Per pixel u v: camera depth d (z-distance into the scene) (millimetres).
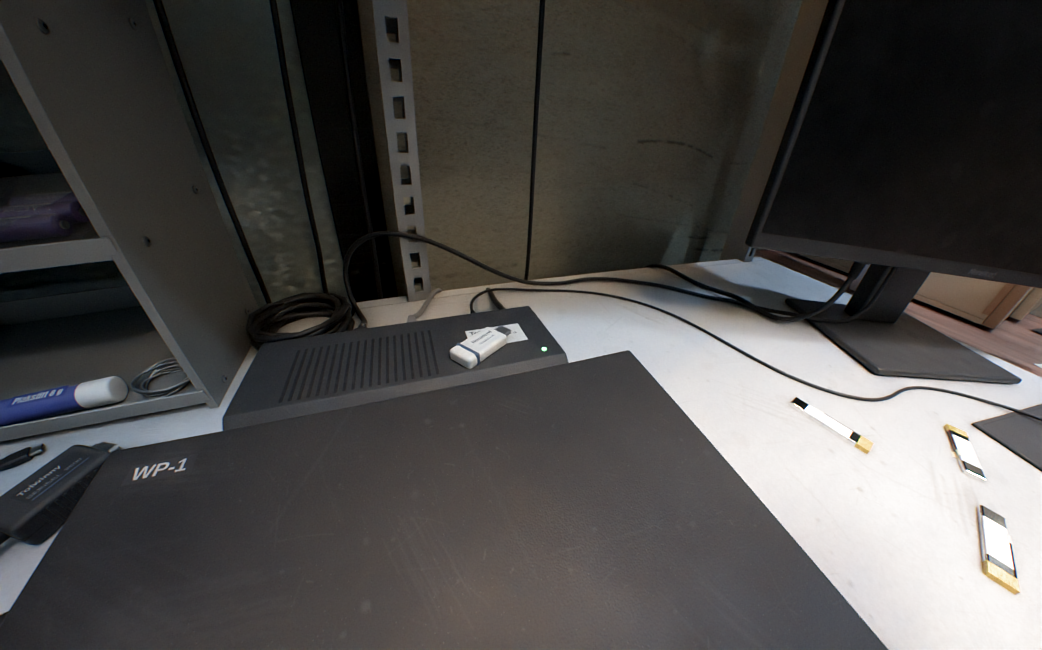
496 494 158
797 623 118
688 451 188
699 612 121
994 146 230
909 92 218
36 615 91
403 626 110
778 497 197
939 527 176
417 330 278
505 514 150
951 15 188
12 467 164
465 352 238
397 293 474
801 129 241
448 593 121
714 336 369
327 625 107
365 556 128
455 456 173
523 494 159
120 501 127
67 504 145
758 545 144
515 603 120
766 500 195
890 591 146
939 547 165
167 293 192
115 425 204
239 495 140
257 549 123
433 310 385
